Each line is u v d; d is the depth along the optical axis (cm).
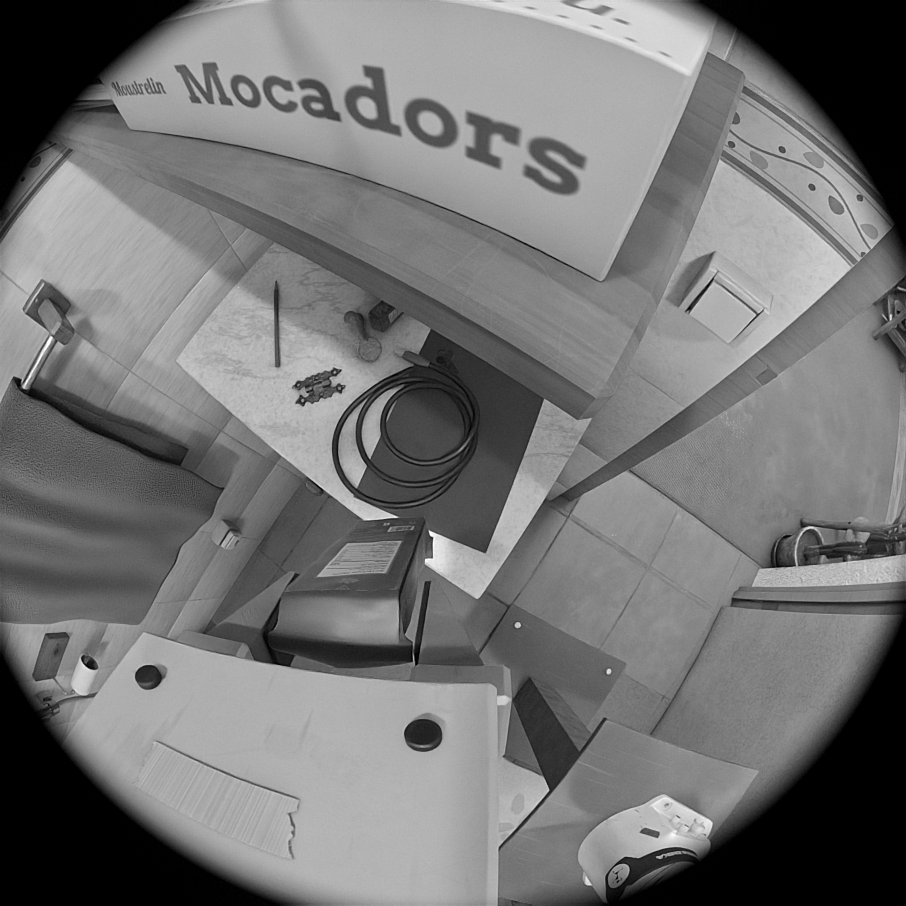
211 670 6.8
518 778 109.7
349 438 53.8
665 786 39.6
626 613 125.3
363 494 51.2
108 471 48.7
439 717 6.2
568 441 53.0
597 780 41.0
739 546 128.5
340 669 122.9
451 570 49.2
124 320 48.5
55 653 54.4
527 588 129.0
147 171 13.3
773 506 131.6
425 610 11.6
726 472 136.1
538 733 84.3
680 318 38.7
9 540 33.8
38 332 35.1
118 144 13.1
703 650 117.2
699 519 132.0
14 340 31.8
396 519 20.6
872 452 134.7
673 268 10.1
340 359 56.7
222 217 54.4
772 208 21.7
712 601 124.3
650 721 113.8
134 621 69.5
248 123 10.3
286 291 60.1
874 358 148.2
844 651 56.5
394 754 5.4
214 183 11.4
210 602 120.6
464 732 5.9
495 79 6.0
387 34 5.8
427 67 6.3
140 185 38.1
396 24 5.5
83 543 48.9
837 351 149.2
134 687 5.9
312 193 10.8
